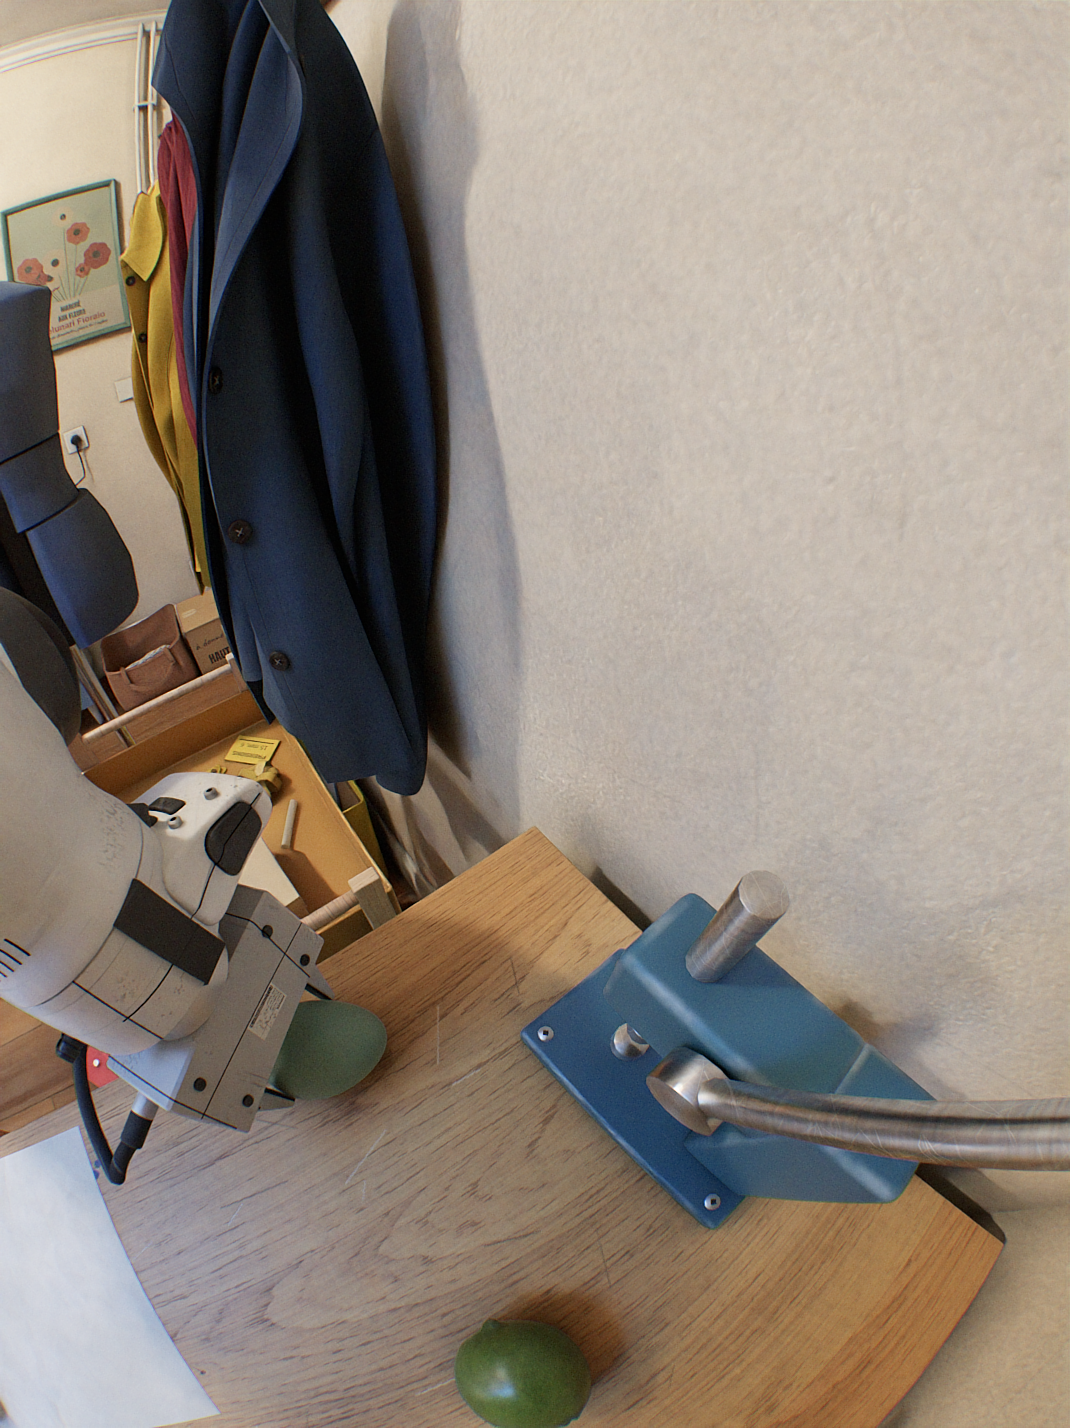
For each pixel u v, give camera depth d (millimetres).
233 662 667
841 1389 101
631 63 111
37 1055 793
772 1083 135
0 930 90
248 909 204
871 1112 79
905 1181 103
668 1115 241
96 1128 130
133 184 884
